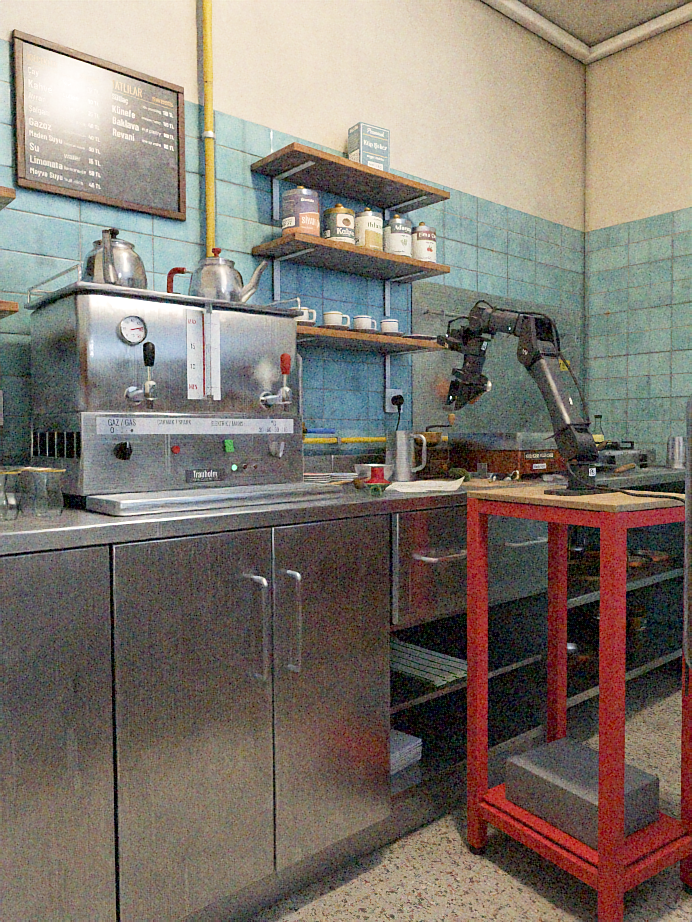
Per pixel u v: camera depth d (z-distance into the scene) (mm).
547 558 2138
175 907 1356
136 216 1941
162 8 1977
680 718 2629
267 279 2225
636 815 1617
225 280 1770
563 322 3294
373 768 1687
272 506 1515
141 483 1536
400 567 1730
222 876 1422
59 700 1204
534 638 2237
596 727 2554
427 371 2705
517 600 2281
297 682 1533
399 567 1728
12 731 1156
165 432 1568
